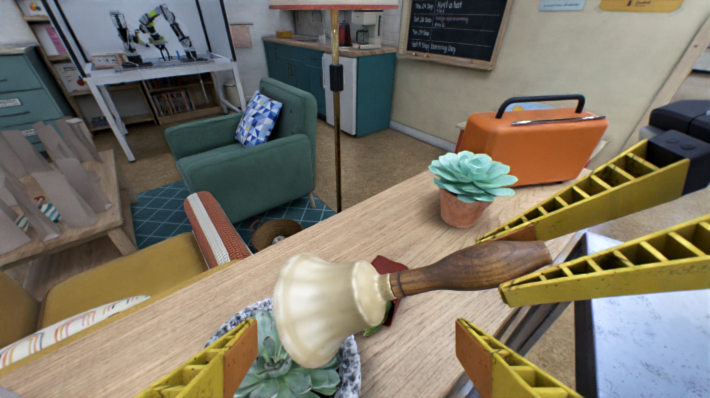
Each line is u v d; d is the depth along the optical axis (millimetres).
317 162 2630
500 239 157
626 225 1857
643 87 1582
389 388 282
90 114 3215
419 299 369
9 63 2301
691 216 1936
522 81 2068
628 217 1929
